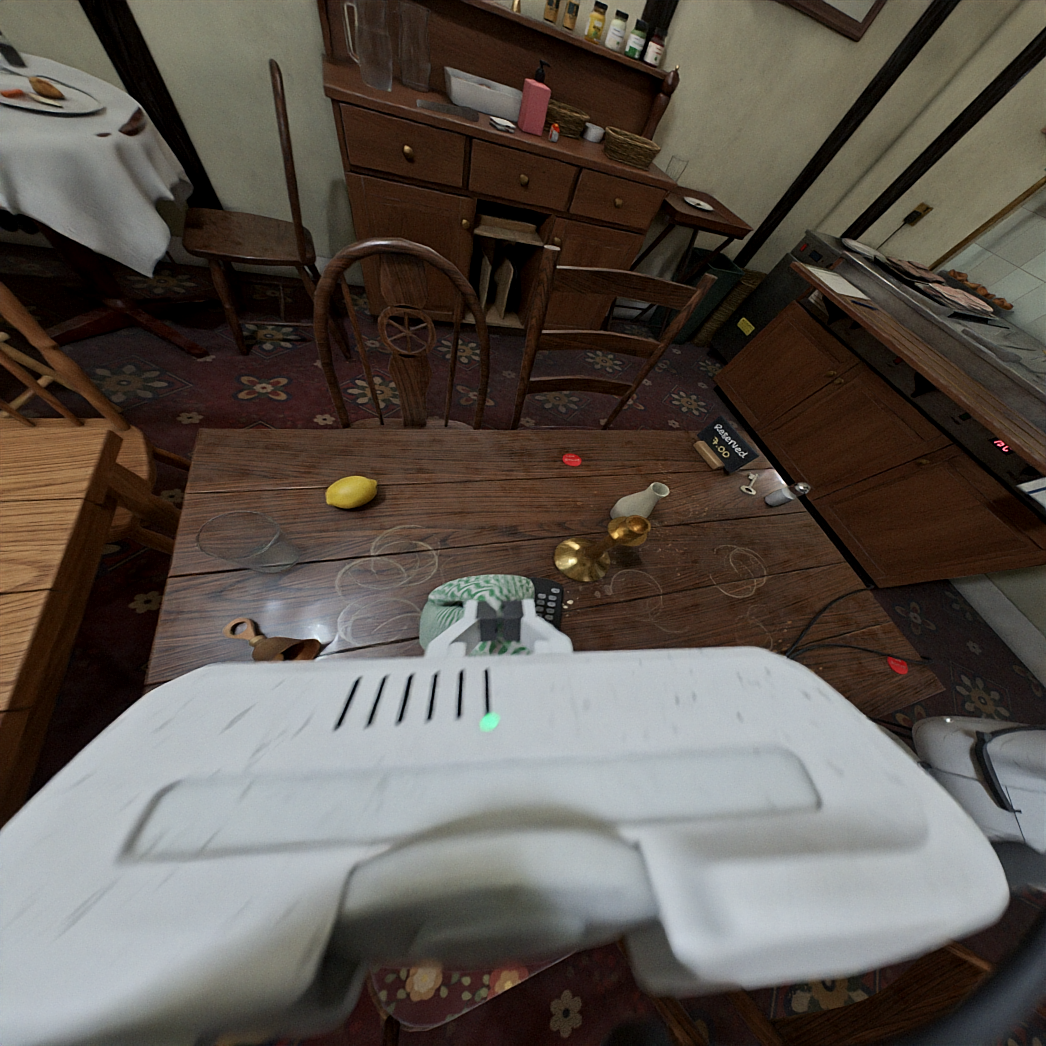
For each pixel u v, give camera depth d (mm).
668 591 564
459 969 481
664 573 581
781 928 51
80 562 418
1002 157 1525
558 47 1299
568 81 1385
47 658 367
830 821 70
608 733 89
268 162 1472
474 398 1737
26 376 648
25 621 360
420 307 695
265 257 1229
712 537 650
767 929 51
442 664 110
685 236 2090
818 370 1686
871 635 615
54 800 71
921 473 1402
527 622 144
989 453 1245
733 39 1384
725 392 2172
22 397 997
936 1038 73
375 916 55
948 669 1534
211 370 1450
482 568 509
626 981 811
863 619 631
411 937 63
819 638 585
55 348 612
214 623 397
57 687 415
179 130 1340
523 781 79
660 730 90
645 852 65
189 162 1425
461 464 602
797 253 1901
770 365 1894
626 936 74
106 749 81
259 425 1365
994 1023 72
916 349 1270
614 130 1408
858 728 88
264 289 1799
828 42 1439
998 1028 72
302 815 71
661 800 76
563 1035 747
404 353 777
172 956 52
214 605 406
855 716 92
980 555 1284
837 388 1625
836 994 884
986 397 1174
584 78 1385
